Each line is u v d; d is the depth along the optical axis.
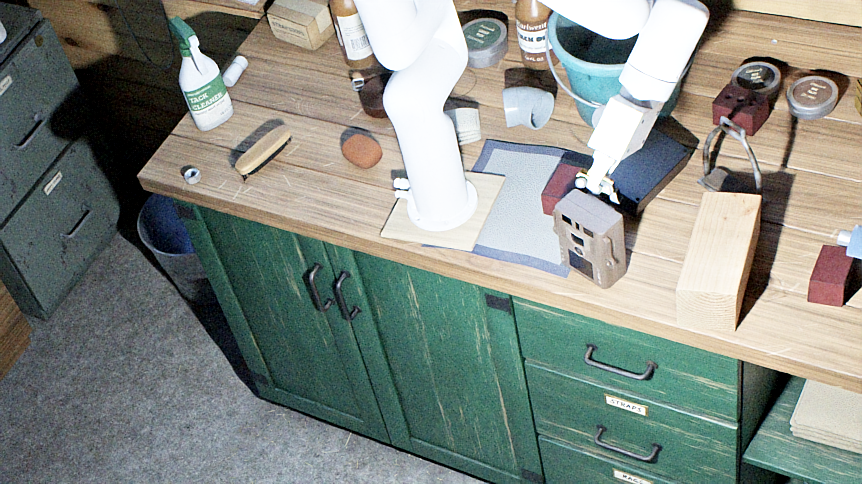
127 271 3.863
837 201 2.150
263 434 3.374
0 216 3.528
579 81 2.304
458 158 2.277
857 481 2.307
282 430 3.364
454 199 2.321
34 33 3.428
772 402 2.444
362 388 2.979
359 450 3.258
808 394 2.384
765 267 2.118
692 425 2.374
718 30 2.371
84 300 3.847
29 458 3.562
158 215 3.679
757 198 2.087
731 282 2.011
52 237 3.716
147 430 3.496
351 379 2.975
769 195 2.197
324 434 3.318
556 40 2.289
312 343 2.959
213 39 3.270
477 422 2.821
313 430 3.335
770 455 2.384
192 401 3.507
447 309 2.539
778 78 2.298
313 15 2.710
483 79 2.559
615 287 2.183
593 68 2.226
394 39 2.061
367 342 2.801
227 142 2.675
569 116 2.435
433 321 2.601
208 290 3.626
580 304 2.201
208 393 3.506
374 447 3.250
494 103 2.512
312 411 3.222
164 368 3.603
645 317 2.132
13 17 3.451
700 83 2.386
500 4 2.614
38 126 3.491
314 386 3.124
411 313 2.624
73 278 3.875
